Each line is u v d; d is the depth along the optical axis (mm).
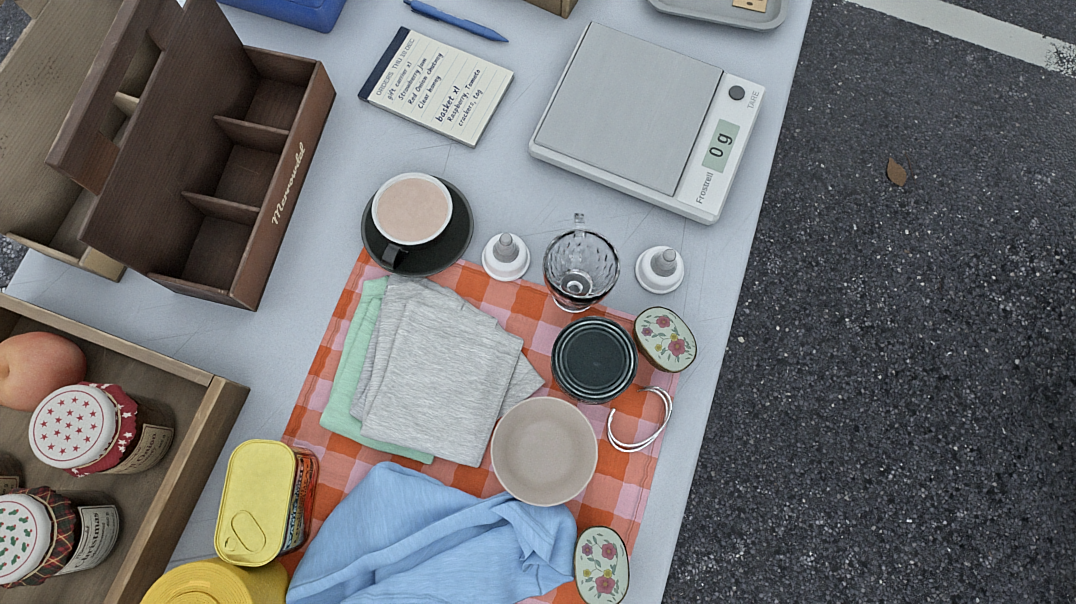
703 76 720
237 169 719
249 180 715
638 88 716
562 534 596
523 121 744
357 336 658
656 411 652
